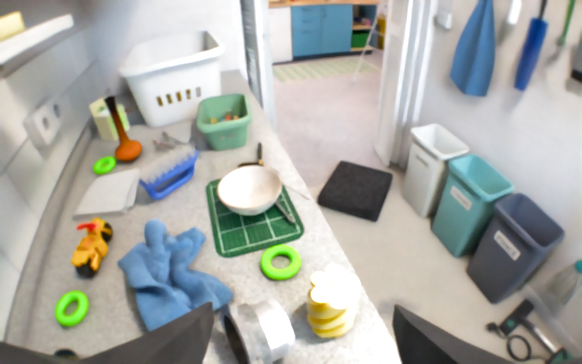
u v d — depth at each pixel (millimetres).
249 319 342
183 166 652
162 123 932
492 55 1205
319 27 4038
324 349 401
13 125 476
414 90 1841
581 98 869
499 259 1225
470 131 1530
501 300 1310
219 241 559
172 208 633
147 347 74
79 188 695
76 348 376
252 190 645
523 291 1333
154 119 912
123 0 985
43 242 519
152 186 604
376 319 434
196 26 1172
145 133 906
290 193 665
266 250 545
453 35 1434
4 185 426
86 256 468
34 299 435
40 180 564
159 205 641
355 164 2135
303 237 568
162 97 872
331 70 3958
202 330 102
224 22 1204
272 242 556
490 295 1319
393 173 2178
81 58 892
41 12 606
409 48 1706
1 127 433
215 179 709
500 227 1187
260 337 331
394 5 1628
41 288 455
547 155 1093
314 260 526
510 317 1222
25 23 528
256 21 1293
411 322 97
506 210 1271
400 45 1666
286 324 355
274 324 351
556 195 1084
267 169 632
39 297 440
